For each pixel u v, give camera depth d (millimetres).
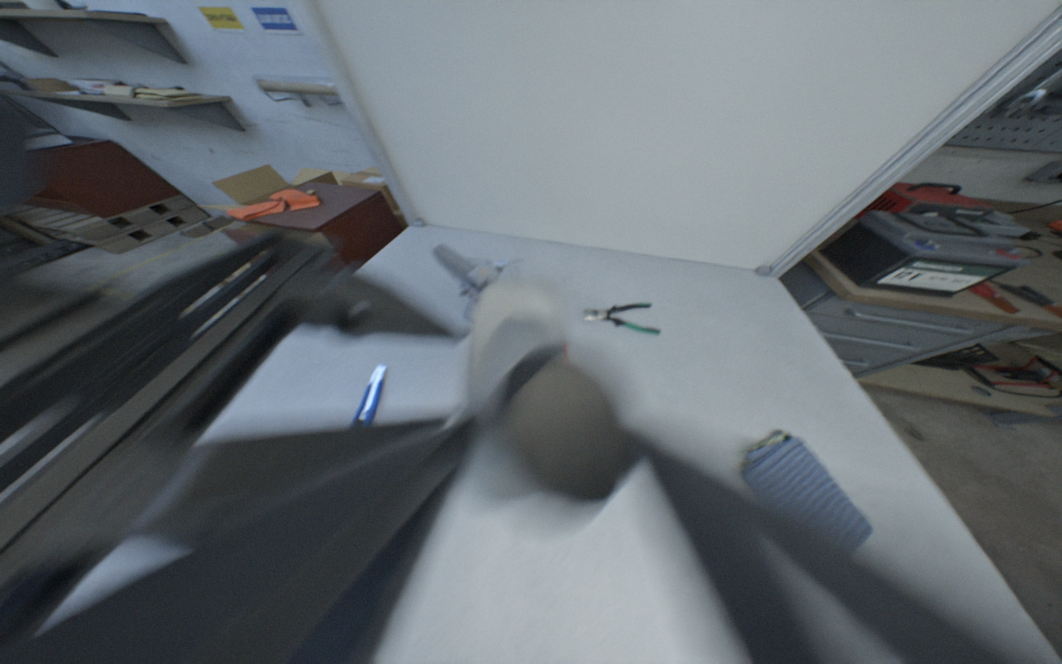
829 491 366
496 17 457
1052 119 791
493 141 637
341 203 948
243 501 62
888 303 668
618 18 427
